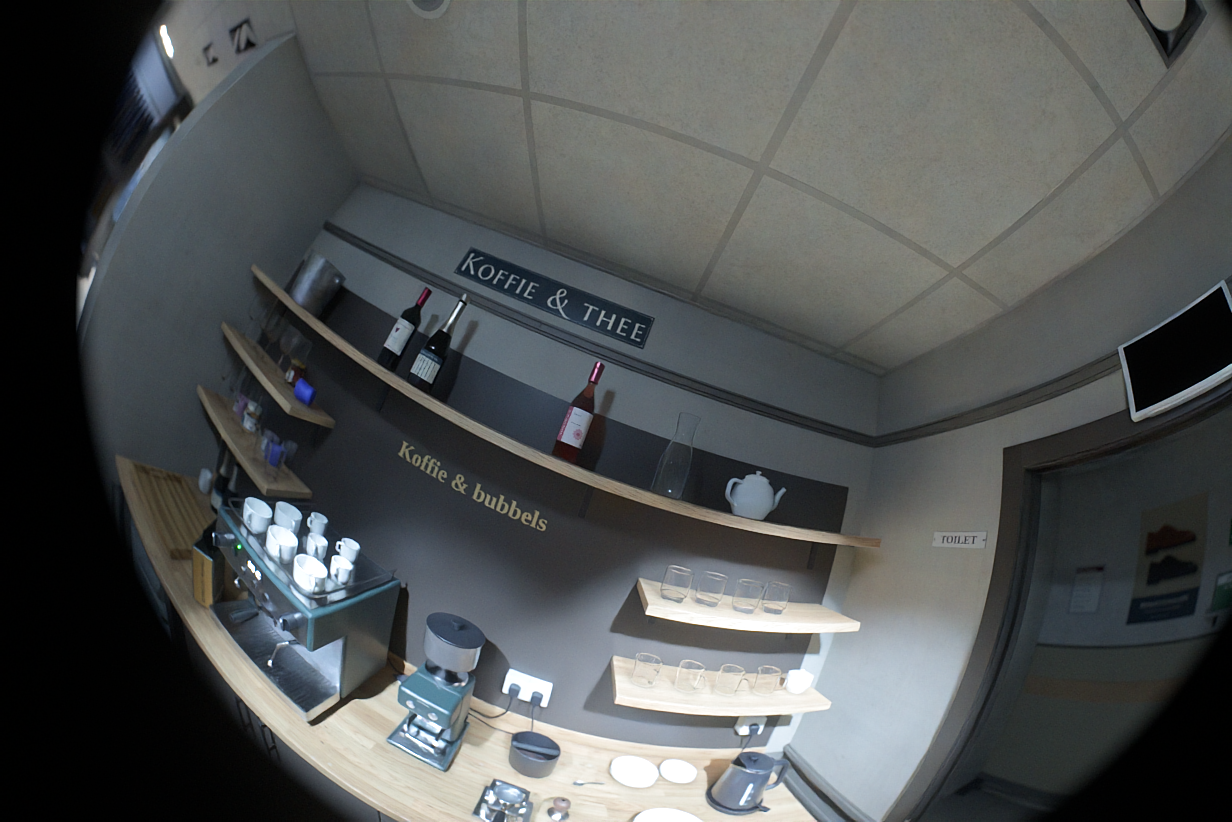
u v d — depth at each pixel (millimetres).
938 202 640
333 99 715
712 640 805
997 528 569
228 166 382
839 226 806
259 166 541
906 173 617
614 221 1035
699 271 1137
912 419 1102
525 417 998
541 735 434
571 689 623
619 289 1287
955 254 736
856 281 953
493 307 1118
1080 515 1042
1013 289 738
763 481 931
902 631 641
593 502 940
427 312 1054
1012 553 478
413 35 528
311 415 644
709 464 1076
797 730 638
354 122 825
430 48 570
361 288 1002
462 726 342
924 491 893
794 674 673
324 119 786
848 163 651
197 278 347
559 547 851
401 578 637
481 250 1212
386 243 1108
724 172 775
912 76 445
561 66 610
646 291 1310
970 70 383
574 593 795
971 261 729
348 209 1109
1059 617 749
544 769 306
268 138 533
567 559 841
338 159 973
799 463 1157
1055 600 861
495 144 852
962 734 219
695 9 462
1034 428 595
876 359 1286
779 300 1147
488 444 929
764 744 594
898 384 1261
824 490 1117
